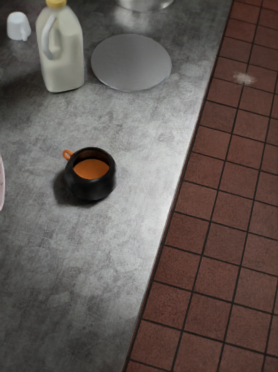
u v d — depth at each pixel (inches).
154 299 75.49
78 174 43.83
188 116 48.38
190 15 55.91
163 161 45.56
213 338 72.97
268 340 73.16
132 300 38.81
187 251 79.94
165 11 56.02
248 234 81.92
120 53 51.56
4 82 49.40
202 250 80.16
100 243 41.13
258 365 71.09
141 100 49.08
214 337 72.94
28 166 44.53
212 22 55.52
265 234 82.06
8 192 43.08
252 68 101.17
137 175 44.66
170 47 53.07
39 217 42.03
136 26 54.48
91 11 55.38
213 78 99.09
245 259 79.61
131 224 42.16
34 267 39.74
